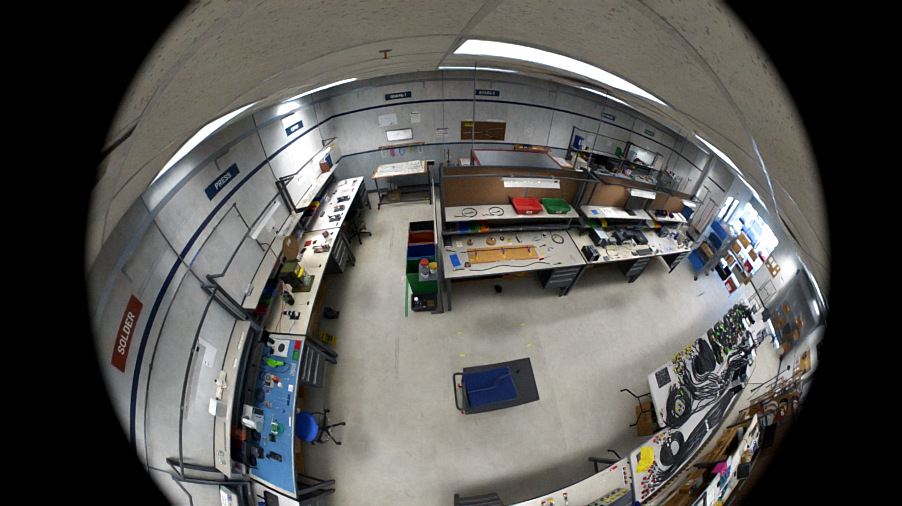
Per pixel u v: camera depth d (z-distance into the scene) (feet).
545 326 9.803
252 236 5.014
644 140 14.889
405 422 6.906
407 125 13.994
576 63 1.922
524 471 5.426
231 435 2.511
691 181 13.665
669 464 2.590
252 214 5.941
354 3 0.435
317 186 10.423
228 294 4.435
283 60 0.902
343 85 10.525
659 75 0.827
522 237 9.669
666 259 11.154
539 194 8.582
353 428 6.465
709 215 11.999
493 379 5.696
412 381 8.109
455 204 8.606
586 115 13.747
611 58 1.088
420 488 5.008
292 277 6.906
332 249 9.269
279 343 5.816
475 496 4.472
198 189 2.992
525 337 9.463
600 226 9.155
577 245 9.401
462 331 9.724
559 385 7.813
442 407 7.409
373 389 7.739
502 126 14.745
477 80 11.212
